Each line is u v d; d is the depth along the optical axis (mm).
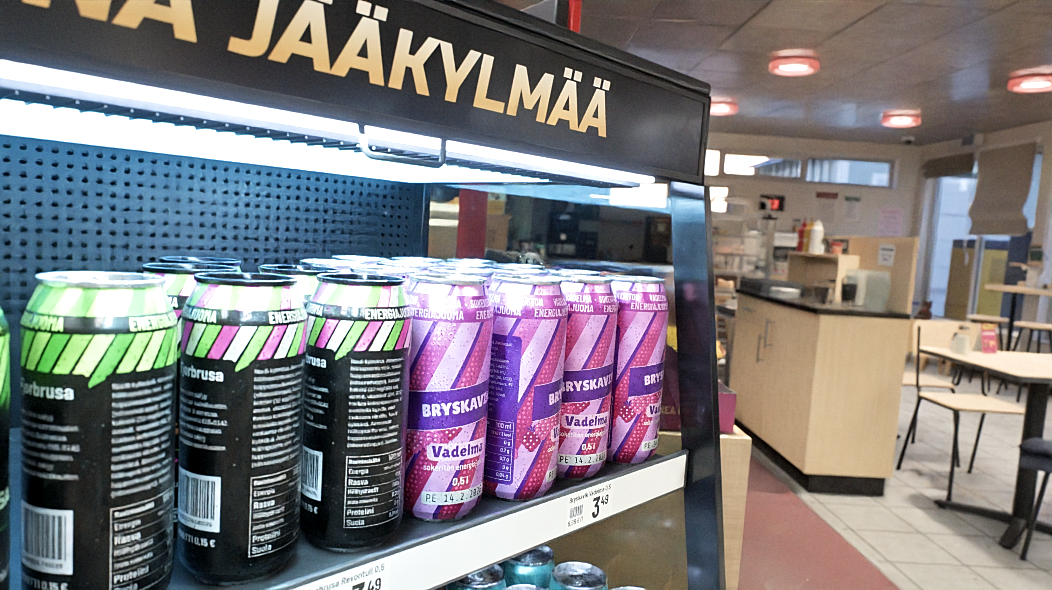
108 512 332
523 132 484
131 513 339
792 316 3703
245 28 342
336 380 424
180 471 391
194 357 377
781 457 3832
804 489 3525
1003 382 6952
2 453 309
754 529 2985
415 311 478
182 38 322
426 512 487
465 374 482
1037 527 3125
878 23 4227
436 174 761
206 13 328
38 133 587
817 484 3482
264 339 379
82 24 294
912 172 8827
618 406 633
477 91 451
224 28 335
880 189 8838
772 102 6705
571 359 579
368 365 425
